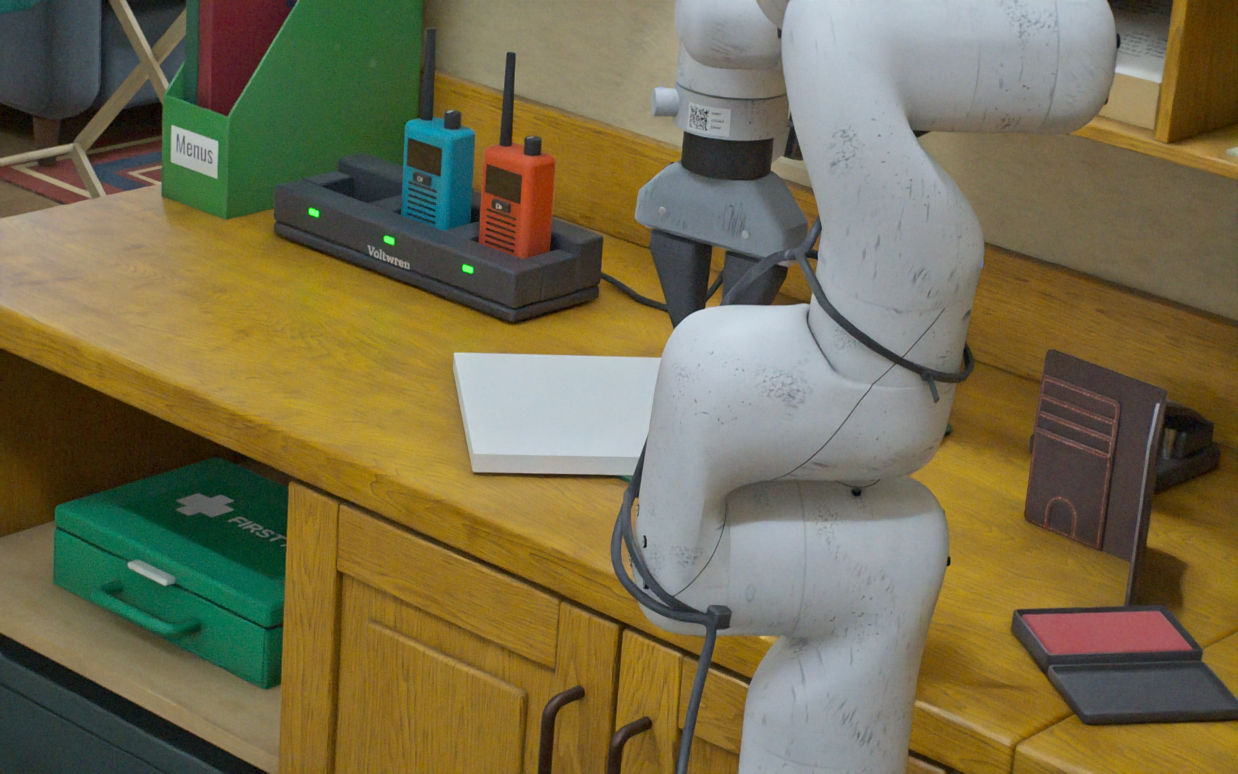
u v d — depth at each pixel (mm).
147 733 2704
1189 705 2071
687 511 1691
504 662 2328
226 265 2772
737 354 1663
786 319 1684
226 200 2884
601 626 2240
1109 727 2039
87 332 2590
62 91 5921
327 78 2935
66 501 2968
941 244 1620
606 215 2922
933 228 1614
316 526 2425
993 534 2324
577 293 2724
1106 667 2107
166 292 2695
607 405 2464
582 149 2924
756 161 2087
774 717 1780
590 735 2272
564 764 2297
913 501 1753
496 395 2467
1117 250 2578
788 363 1665
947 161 2673
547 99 2970
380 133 3008
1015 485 2417
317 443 2402
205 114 2877
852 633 1753
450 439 2425
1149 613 2177
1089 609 2174
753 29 1962
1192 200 2520
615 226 2918
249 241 2838
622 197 2904
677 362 1677
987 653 2131
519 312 2672
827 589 1733
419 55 3017
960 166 2665
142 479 2875
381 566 2385
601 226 2930
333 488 2399
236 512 2816
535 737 2324
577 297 2724
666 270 2147
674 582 1720
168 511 2808
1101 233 2585
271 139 2904
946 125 1647
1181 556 2311
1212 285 2525
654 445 1710
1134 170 2550
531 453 2359
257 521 2801
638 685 2228
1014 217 2639
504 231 2705
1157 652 2115
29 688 2803
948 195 1621
